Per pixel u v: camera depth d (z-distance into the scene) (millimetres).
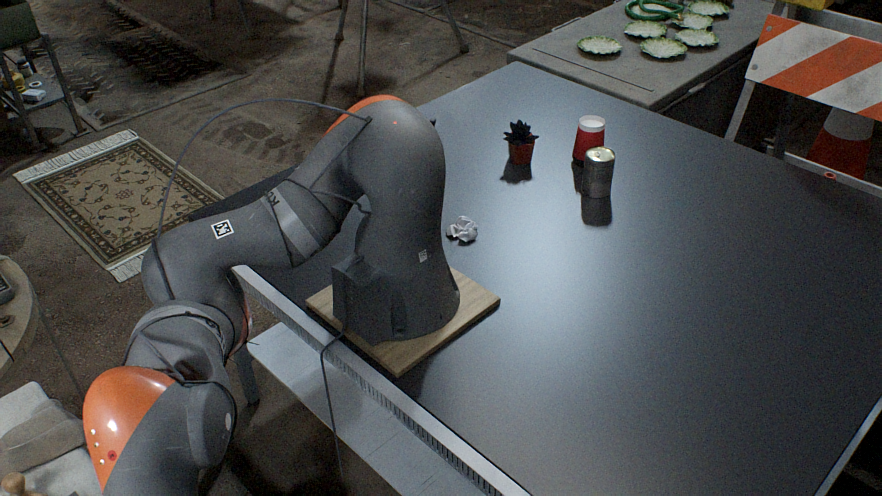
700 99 2563
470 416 1298
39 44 4531
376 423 1891
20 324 1532
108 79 4101
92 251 2856
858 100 2060
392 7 4902
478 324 1481
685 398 1319
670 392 1330
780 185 1853
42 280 2729
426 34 4521
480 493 1722
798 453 1220
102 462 823
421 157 1213
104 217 3036
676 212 1771
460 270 1616
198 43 4489
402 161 1203
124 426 819
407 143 1207
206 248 1181
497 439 1257
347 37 4511
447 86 3942
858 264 1602
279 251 1214
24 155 3466
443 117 2176
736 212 1765
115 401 829
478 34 4496
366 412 1920
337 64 4197
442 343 1431
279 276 1614
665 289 1552
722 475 1191
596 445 1243
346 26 4653
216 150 3458
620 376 1363
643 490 1172
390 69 4128
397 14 4798
